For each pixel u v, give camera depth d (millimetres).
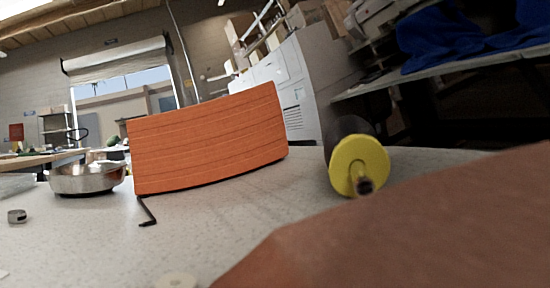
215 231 95
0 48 8216
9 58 8275
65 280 92
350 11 530
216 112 224
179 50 5518
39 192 374
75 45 7167
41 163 914
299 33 882
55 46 7510
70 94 6637
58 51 7394
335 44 648
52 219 215
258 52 1888
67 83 6877
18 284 91
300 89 897
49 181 333
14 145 2909
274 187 105
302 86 870
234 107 212
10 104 7619
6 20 6512
